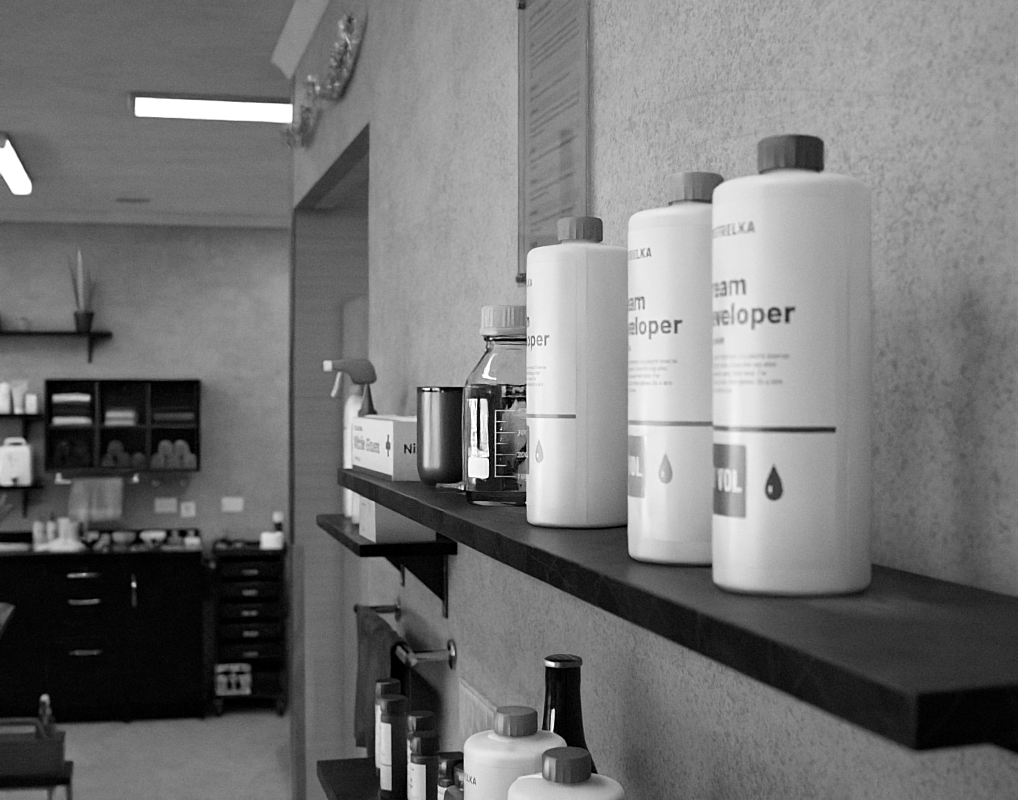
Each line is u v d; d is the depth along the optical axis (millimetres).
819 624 579
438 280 1942
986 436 683
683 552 773
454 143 1849
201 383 7309
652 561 785
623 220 1205
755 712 941
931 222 733
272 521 7407
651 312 785
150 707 6863
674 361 776
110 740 6432
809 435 651
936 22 725
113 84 4138
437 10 1961
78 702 6696
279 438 7423
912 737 446
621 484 995
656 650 1123
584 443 983
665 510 777
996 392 675
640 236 793
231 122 4767
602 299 987
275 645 7050
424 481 1381
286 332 7440
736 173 977
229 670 7308
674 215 777
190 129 4887
